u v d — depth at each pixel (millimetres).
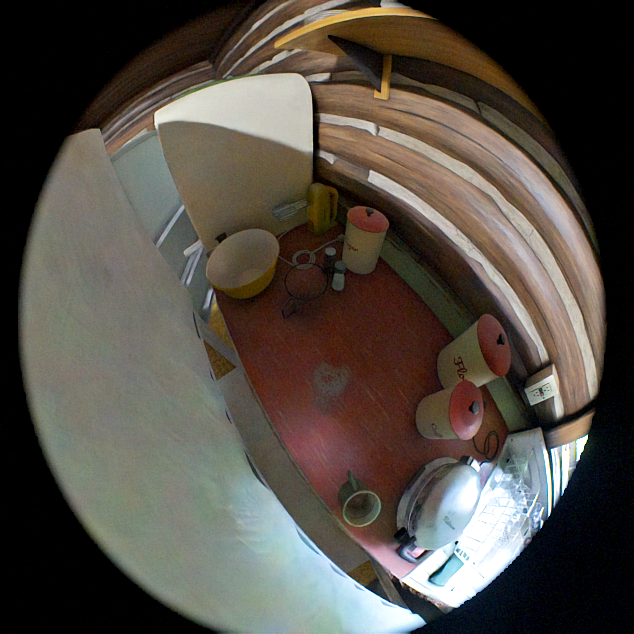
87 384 67
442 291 463
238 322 525
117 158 239
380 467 339
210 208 520
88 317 88
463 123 160
